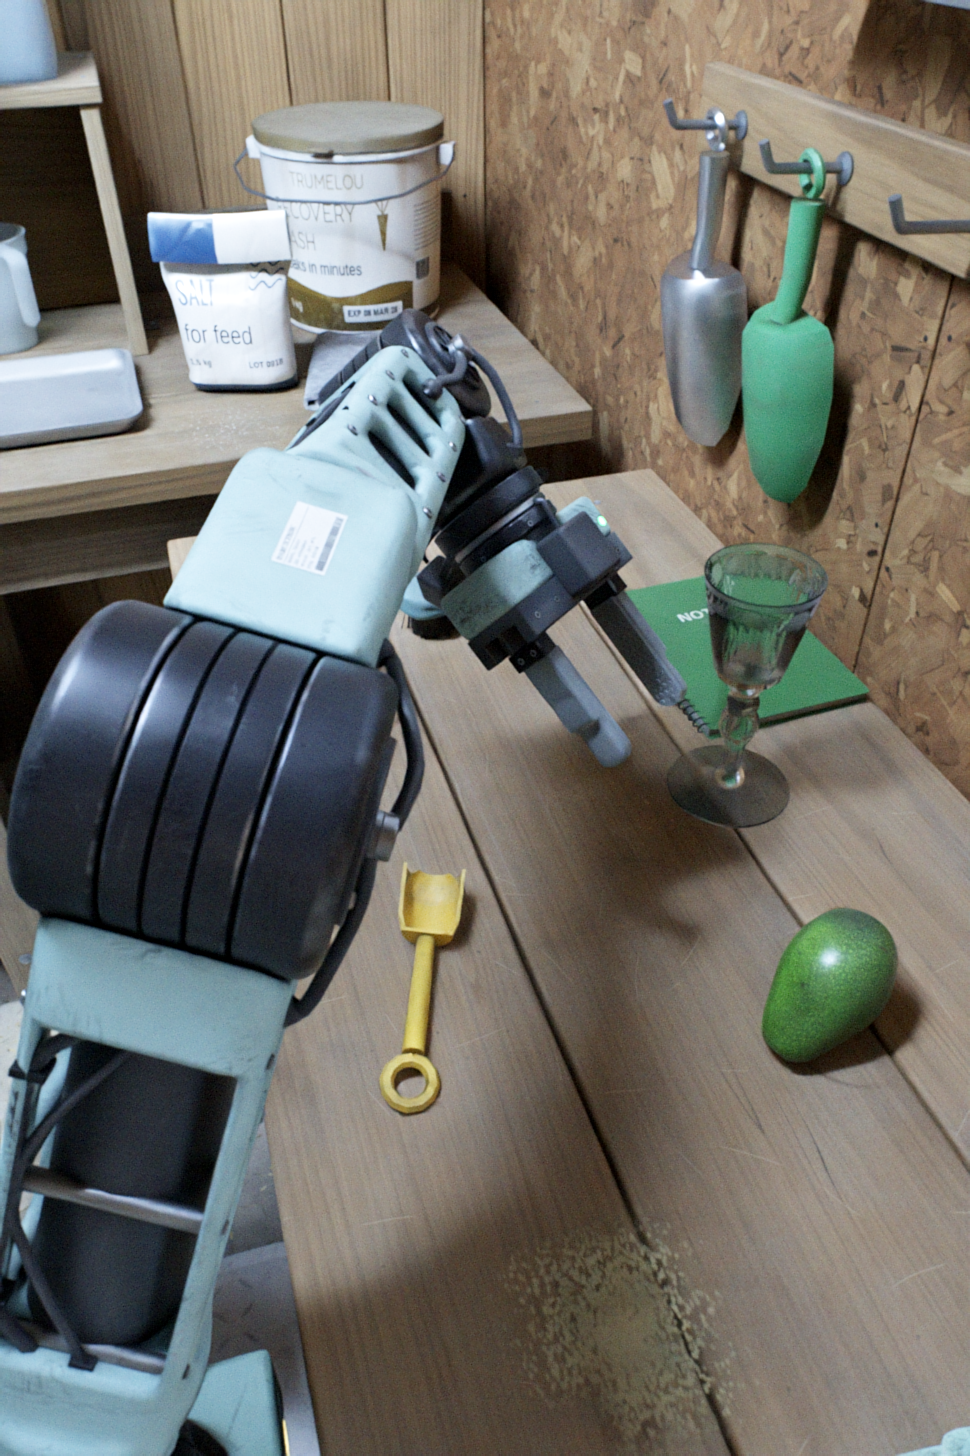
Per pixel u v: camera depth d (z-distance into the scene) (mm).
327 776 304
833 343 882
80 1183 374
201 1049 337
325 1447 497
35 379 1316
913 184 731
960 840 789
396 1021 674
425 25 1486
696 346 990
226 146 1504
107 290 1526
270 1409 620
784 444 886
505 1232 572
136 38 1400
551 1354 525
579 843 791
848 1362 522
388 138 1268
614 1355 524
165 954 325
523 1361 523
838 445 903
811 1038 625
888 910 739
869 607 908
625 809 818
